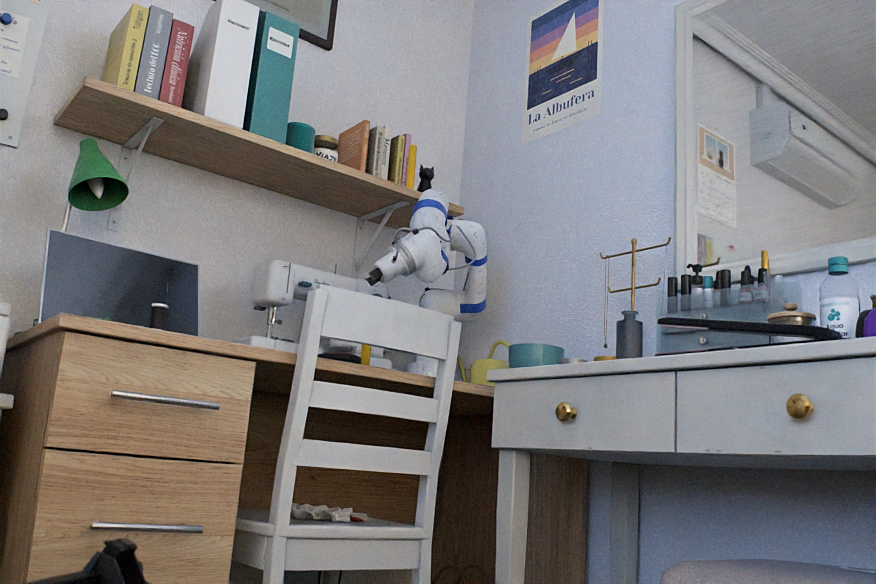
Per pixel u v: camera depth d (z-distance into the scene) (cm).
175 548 120.8
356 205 211.5
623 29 204.8
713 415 114.9
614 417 129.1
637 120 194.8
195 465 124.5
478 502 205.8
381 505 206.0
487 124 243.4
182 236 189.1
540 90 226.4
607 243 194.6
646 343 179.3
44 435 113.0
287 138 189.4
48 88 173.7
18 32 169.7
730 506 155.2
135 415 119.7
